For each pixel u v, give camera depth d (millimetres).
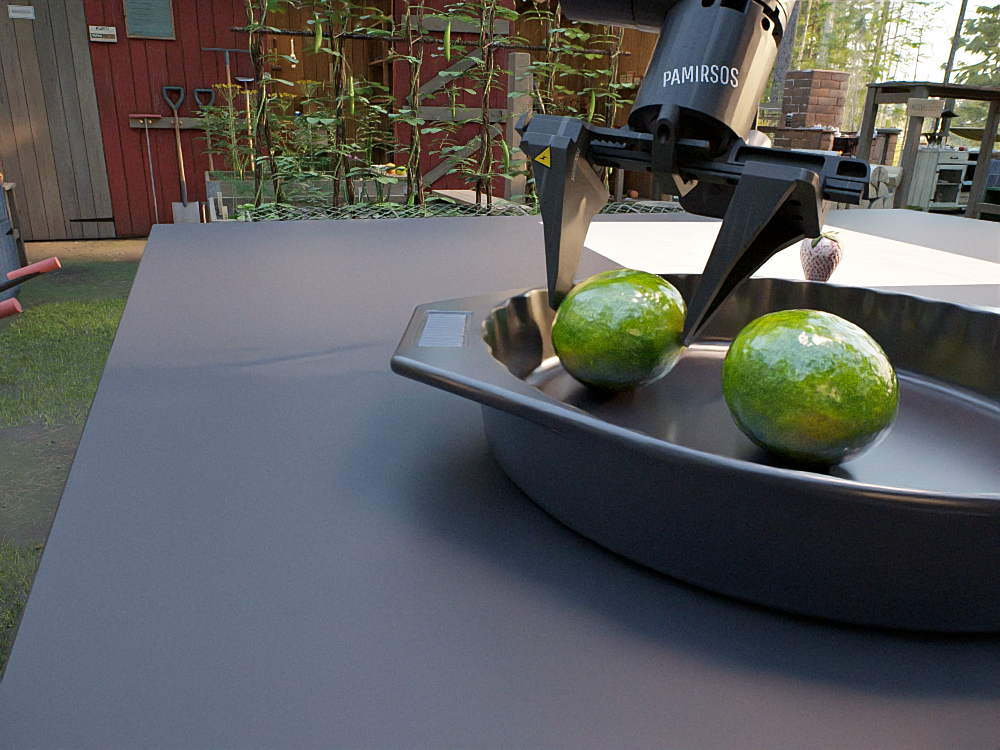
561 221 341
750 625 194
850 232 978
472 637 187
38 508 1784
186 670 172
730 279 326
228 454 283
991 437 309
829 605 187
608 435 201
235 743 152
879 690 172
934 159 8933
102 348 2999
